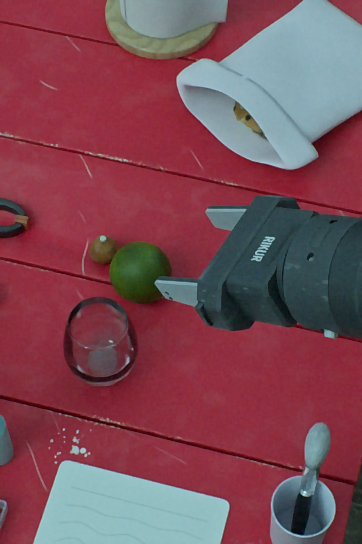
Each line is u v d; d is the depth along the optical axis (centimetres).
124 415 135.1
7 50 162.8
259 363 138.4
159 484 130.5
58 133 155.6
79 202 150.0
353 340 141.0
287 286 87.6
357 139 155.1
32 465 132.0
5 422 134.6
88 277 144.7
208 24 162.7
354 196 150.5
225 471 131.6
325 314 86.2
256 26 165.1
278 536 123.0
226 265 92.3
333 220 88.1
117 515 128.7
